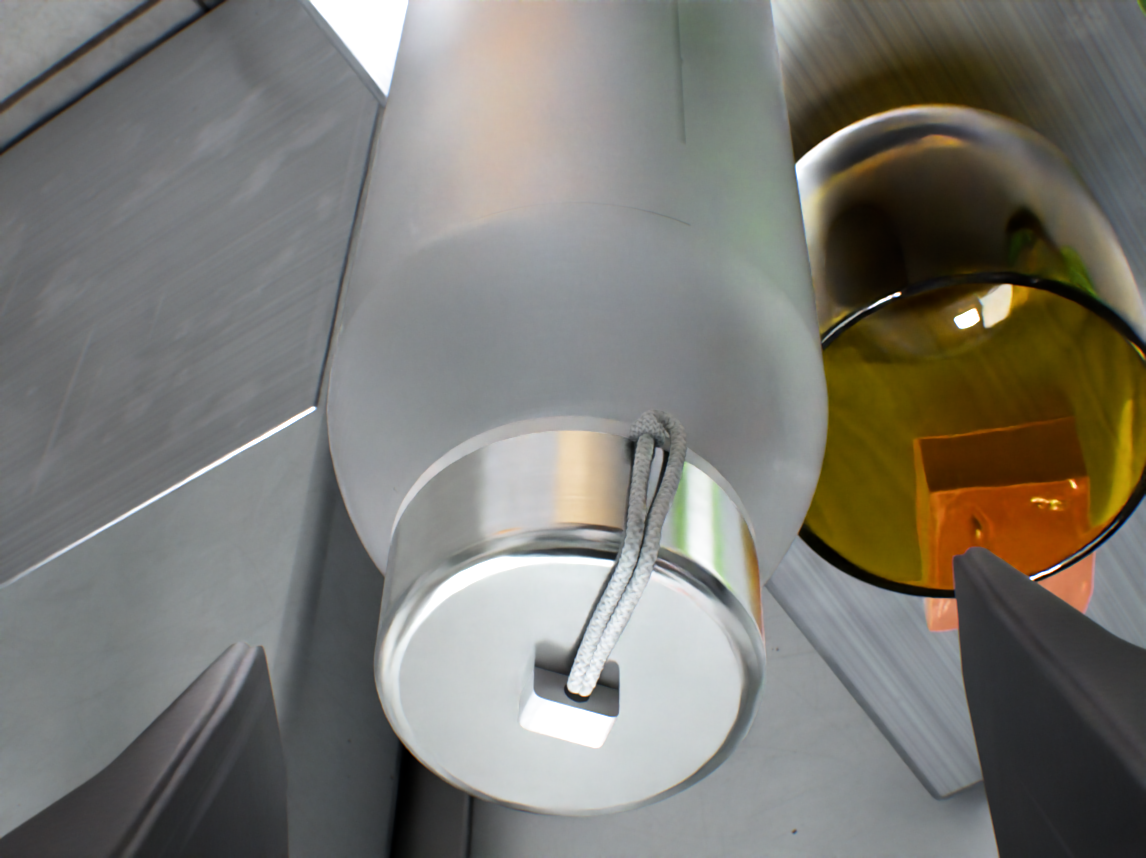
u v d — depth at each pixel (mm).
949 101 432
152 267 1038
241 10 1295
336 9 422
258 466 800
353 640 722
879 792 590
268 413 826
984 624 152
